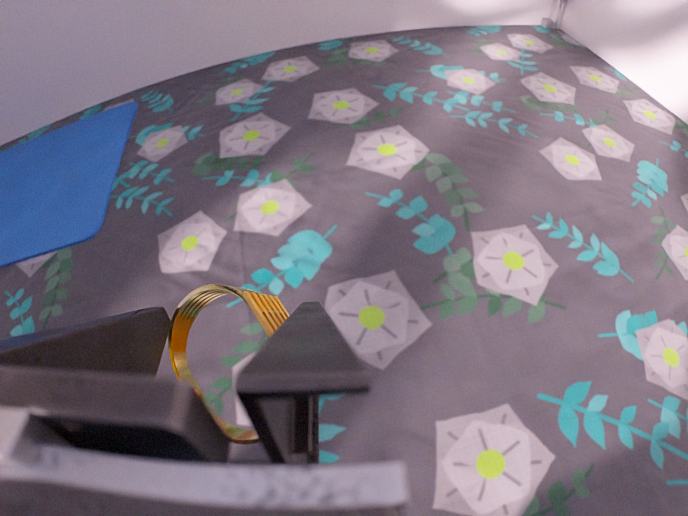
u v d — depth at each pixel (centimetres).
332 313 30.8
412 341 28.9
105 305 32.8
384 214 36.2
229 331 30.5
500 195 36.6
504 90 47.7
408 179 38.6
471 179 38.1
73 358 8.7
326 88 50.0
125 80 55.2
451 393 26.3
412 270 32.5
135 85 56.5
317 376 5.1
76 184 43.3
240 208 38.2
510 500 21.6
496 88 48.0
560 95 47.0
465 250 33.2
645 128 42.6
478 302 30.2
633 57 48.1
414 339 29.0
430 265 32.6
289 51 58.2
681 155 39.2
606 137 41.4
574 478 21.7
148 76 56.1
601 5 50.3
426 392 26.6
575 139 41.2
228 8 50.8
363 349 28.8
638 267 30.5
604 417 23.7
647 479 20.7
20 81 48.2
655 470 21.0
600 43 53.6
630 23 46.6
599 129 42.4
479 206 35.9
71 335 8.7
